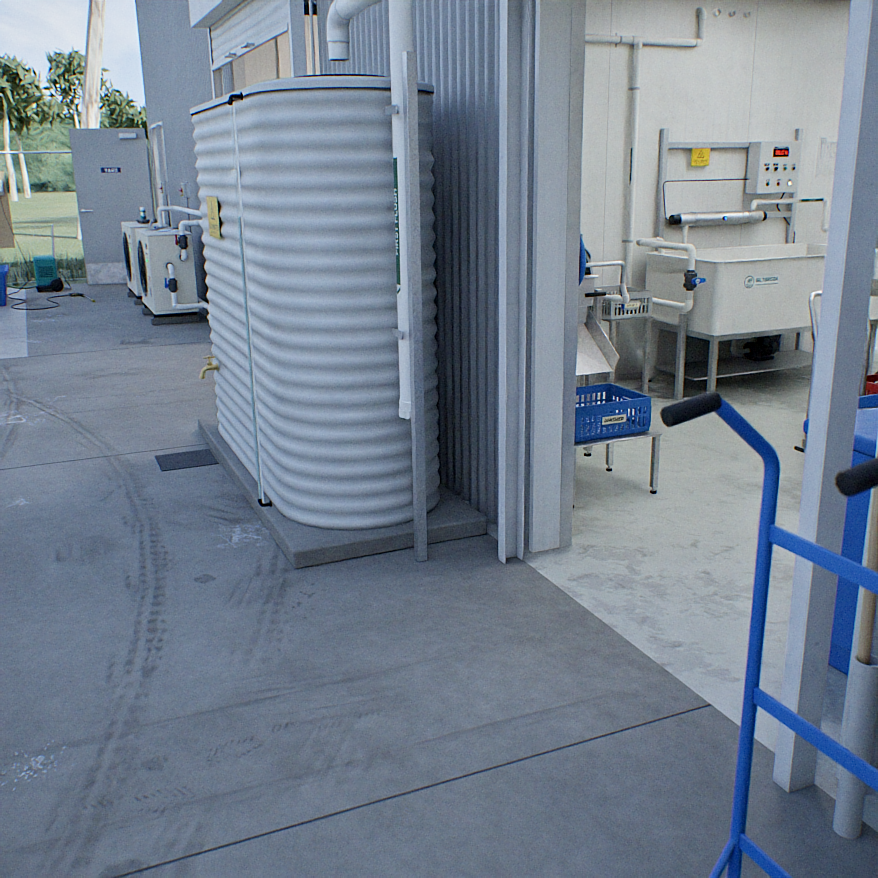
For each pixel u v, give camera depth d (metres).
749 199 6.846
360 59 4.959
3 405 6.339
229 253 4.364
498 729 2.601
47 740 2.584
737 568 3.609
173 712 2.708
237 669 2.936
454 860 2.112
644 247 6.586
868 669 2.038
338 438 3.717
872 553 1.993
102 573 3.655
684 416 1.377
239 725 2.639
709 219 6.541
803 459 4.918
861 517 2.598
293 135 3.431
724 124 6.592
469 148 3.865
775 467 1.482
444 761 2.465
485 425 4.064
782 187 6.725
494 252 3.825
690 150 6.534
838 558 1.385
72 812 2.291
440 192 4.223
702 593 3.404
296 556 3.645
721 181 6.706
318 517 3.856
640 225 6.526
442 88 4.031
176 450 5.253
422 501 3.649
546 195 3.404
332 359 3.635
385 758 2.481
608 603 3.338
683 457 4.983
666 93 6.341
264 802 2.316
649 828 2.204
